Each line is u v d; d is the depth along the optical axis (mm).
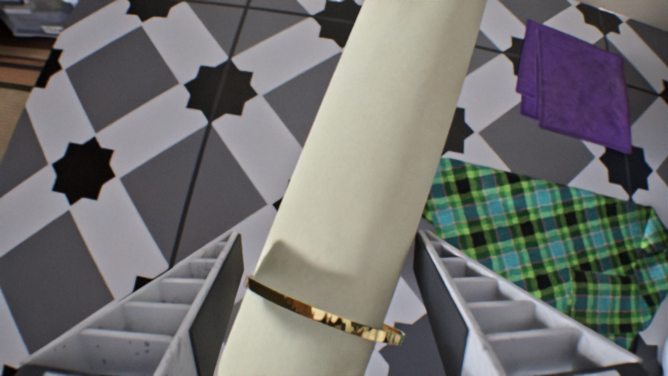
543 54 520
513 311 107
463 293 122
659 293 405
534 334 93
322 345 139
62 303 382
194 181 437
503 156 471
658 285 410
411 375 383
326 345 139
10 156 432
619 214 449
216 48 497
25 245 399
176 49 494
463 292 122
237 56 495
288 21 518
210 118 464
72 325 376
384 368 384
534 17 554
